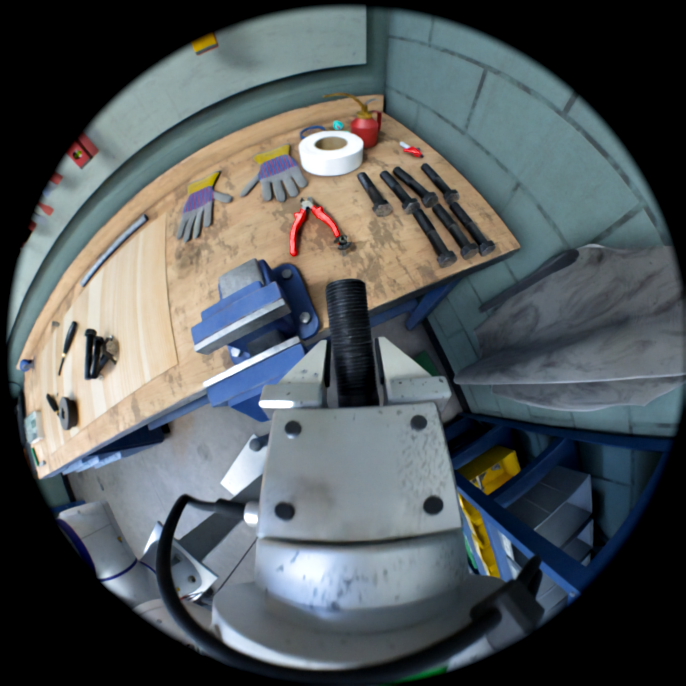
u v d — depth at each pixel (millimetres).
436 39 176
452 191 396
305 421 80
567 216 262
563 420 455
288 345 228
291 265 393
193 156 435
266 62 254
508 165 322
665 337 97
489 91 216
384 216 425
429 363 1256
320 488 62
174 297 413
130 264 444
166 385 377
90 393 378
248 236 430
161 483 1152
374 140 456
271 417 101
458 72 228
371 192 410
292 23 157
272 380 224
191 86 227
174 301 411
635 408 208
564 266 294
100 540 167
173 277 424
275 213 439
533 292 449
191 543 443
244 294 243
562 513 328
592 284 268
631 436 215
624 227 153
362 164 462
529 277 410
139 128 243
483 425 979
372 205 432
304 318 363
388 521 53
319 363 116
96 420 365
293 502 58
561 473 356
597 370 229
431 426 75
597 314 263
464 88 256
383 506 56
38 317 387
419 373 105
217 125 398
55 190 172
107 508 247
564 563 128
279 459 69
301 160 438
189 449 1204
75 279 457
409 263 403
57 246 313
